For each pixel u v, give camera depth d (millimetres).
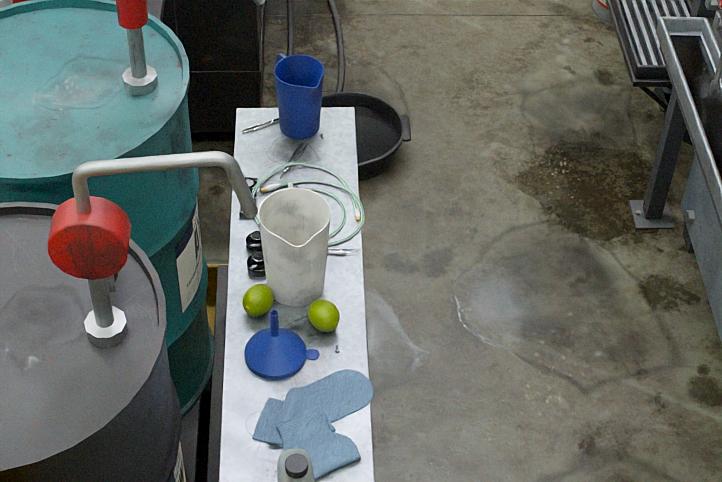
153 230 2498
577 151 3867
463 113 3986
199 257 2786
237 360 2378
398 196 3713
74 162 2301
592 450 3084
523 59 4192
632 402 3190
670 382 3237
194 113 3736
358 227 2623
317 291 2470
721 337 3217
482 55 4203
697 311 3412
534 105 4022
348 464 2217
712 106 2857
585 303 3426
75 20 2614
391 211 3668
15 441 1862
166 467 2152
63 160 2305
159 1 3027
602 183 3769
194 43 3549
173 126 2413
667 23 3046
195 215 2692
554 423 3141
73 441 1843
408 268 3510
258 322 2446
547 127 3946
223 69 3620
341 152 2797
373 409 3166
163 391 2068
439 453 3074
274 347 2336
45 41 2562
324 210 2410
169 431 2149
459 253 3553
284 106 2761
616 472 3038
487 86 4086
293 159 2779
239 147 2804
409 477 3023
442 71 4137
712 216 3286
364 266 3512
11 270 2108
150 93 2444
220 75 3630
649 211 3631
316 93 2739
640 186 3763
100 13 2632
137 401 1945
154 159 1747
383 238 3590
